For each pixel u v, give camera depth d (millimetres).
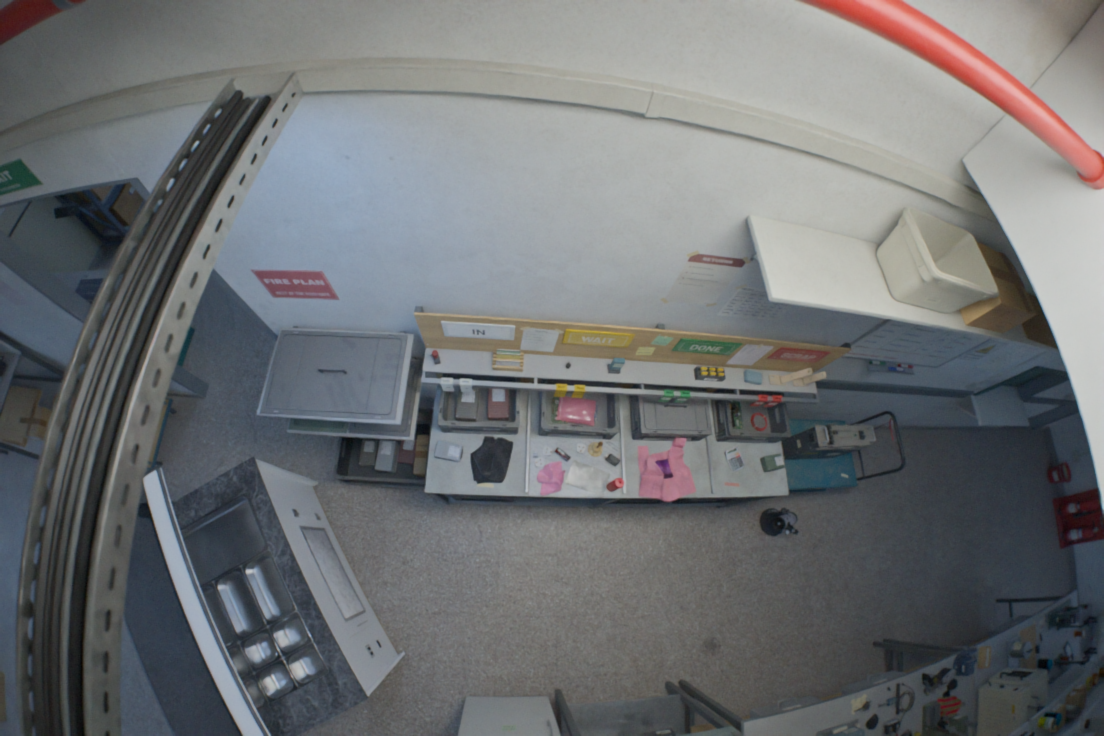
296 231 1182
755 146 900
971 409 2919
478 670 2346
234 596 1656
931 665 1793
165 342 431
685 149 928
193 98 680
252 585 1646
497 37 685
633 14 637
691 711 2228
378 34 660
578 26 665
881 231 1123
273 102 589
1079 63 402
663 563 2742
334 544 2401
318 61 686
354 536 2552
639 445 2186
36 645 262
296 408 1576
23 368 2184
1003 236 1036
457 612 2466
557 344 1792
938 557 2983
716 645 2562
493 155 959
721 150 922
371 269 1385
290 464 2661
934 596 2839
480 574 2574
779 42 653
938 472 3313
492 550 2641
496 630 2455
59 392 364
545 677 2378
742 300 1546
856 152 834
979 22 481
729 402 2308
